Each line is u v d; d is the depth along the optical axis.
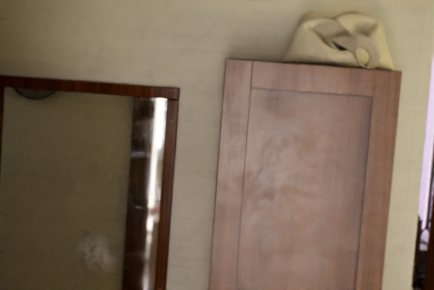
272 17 2.681
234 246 2.408
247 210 2.405
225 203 2.398
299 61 2.470
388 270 2.740
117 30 2.705
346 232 2.399
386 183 2.374
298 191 2.394
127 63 2.713
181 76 2.710
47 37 2.716
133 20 2.700
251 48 2.692
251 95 2.375
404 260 2.734
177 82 2.712
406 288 2.742
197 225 2.752
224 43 2.695
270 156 2.388
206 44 2.697
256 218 2.406
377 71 2.346
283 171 2.391
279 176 2.392
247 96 2.367
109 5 2.699
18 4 2.710
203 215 2.748
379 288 2.402
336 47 2.529
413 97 2.686
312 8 2.673
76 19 2.707
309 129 2.377
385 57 2.448
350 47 2.393
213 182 2.737
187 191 2.743
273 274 2.419
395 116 2.356
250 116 2.380
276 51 2.690
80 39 2.712
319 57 2.435
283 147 2.384
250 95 2.375
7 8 2.713
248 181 2.397
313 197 2.394
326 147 2.379
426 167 7.165
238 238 2.405
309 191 2.393
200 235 2.755
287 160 2.387
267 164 2.391
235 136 2.379
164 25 2.697
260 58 2.694
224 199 2.397
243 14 2.684
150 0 2.692
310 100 2.369
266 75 2.360
